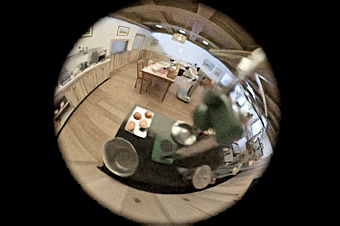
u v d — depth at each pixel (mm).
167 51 3793
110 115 1277
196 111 193
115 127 1189
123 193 96
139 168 328
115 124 1225
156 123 585
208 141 133
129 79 2272
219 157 550
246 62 53
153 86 2438
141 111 597
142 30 1897
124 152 354
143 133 491
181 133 294
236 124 68
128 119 513
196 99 2954
